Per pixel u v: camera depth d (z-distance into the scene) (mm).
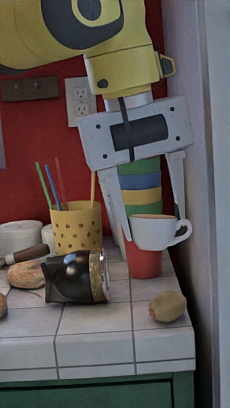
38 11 506
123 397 737
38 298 863
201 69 666
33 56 560
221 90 607
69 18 507
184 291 1087
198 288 850
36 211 1246
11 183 1233
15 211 1246
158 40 1171
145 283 899
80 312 790
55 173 1229
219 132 616
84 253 806
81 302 806
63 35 515
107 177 655
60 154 1220
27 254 1056
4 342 699
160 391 736
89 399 738
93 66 606
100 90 612
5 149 1218
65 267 795
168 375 731
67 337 704
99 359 697
